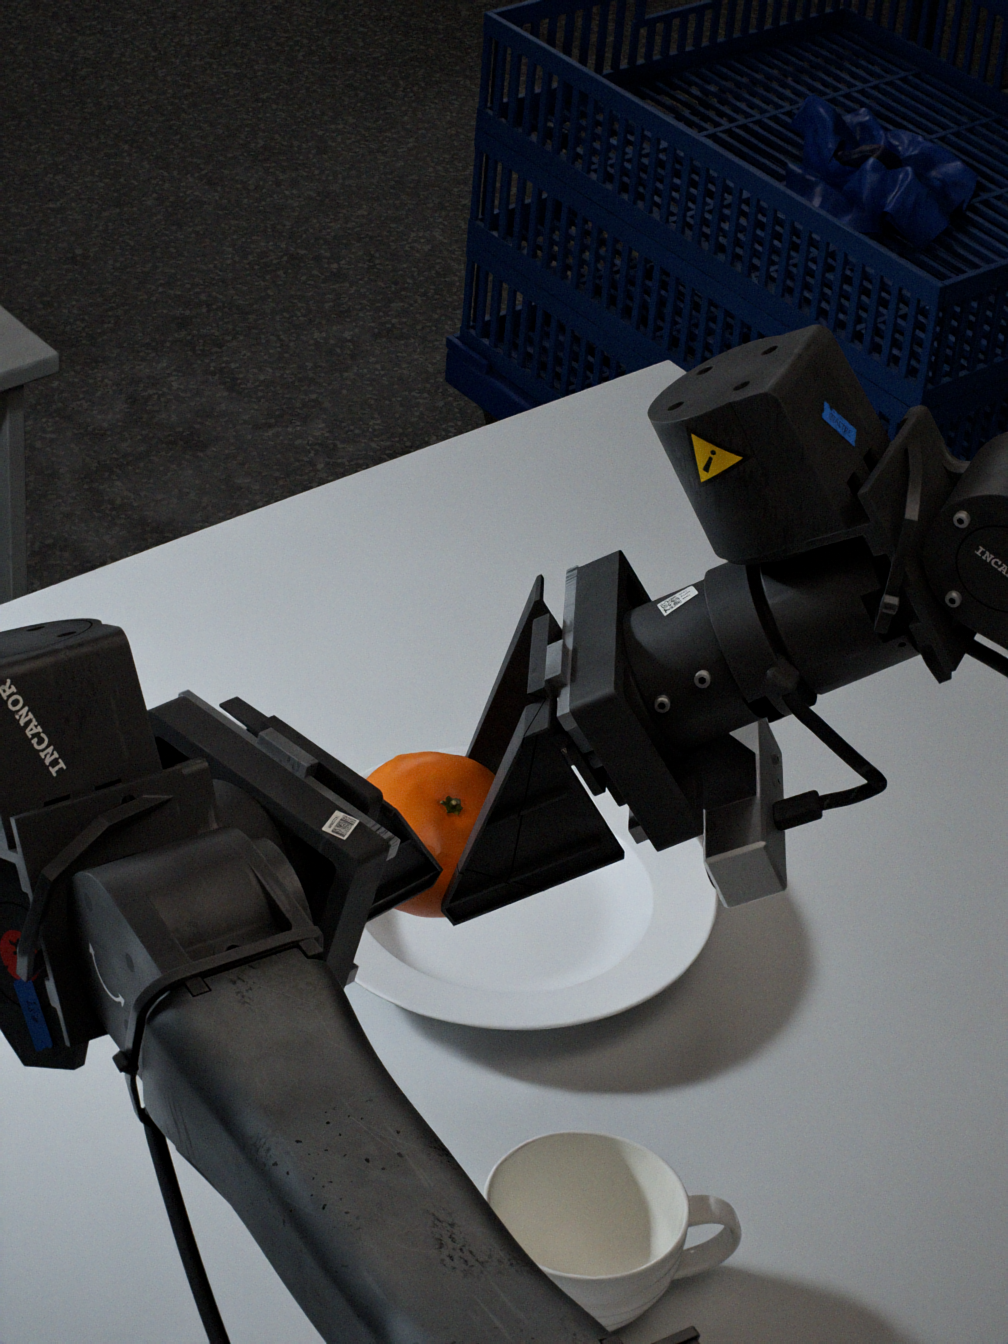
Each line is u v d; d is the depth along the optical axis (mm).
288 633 1782
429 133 4085
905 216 3031
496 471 1934
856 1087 1514
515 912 1591
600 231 3087
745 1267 1413
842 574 1095
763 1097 1505
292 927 901
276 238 3824
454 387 3364
